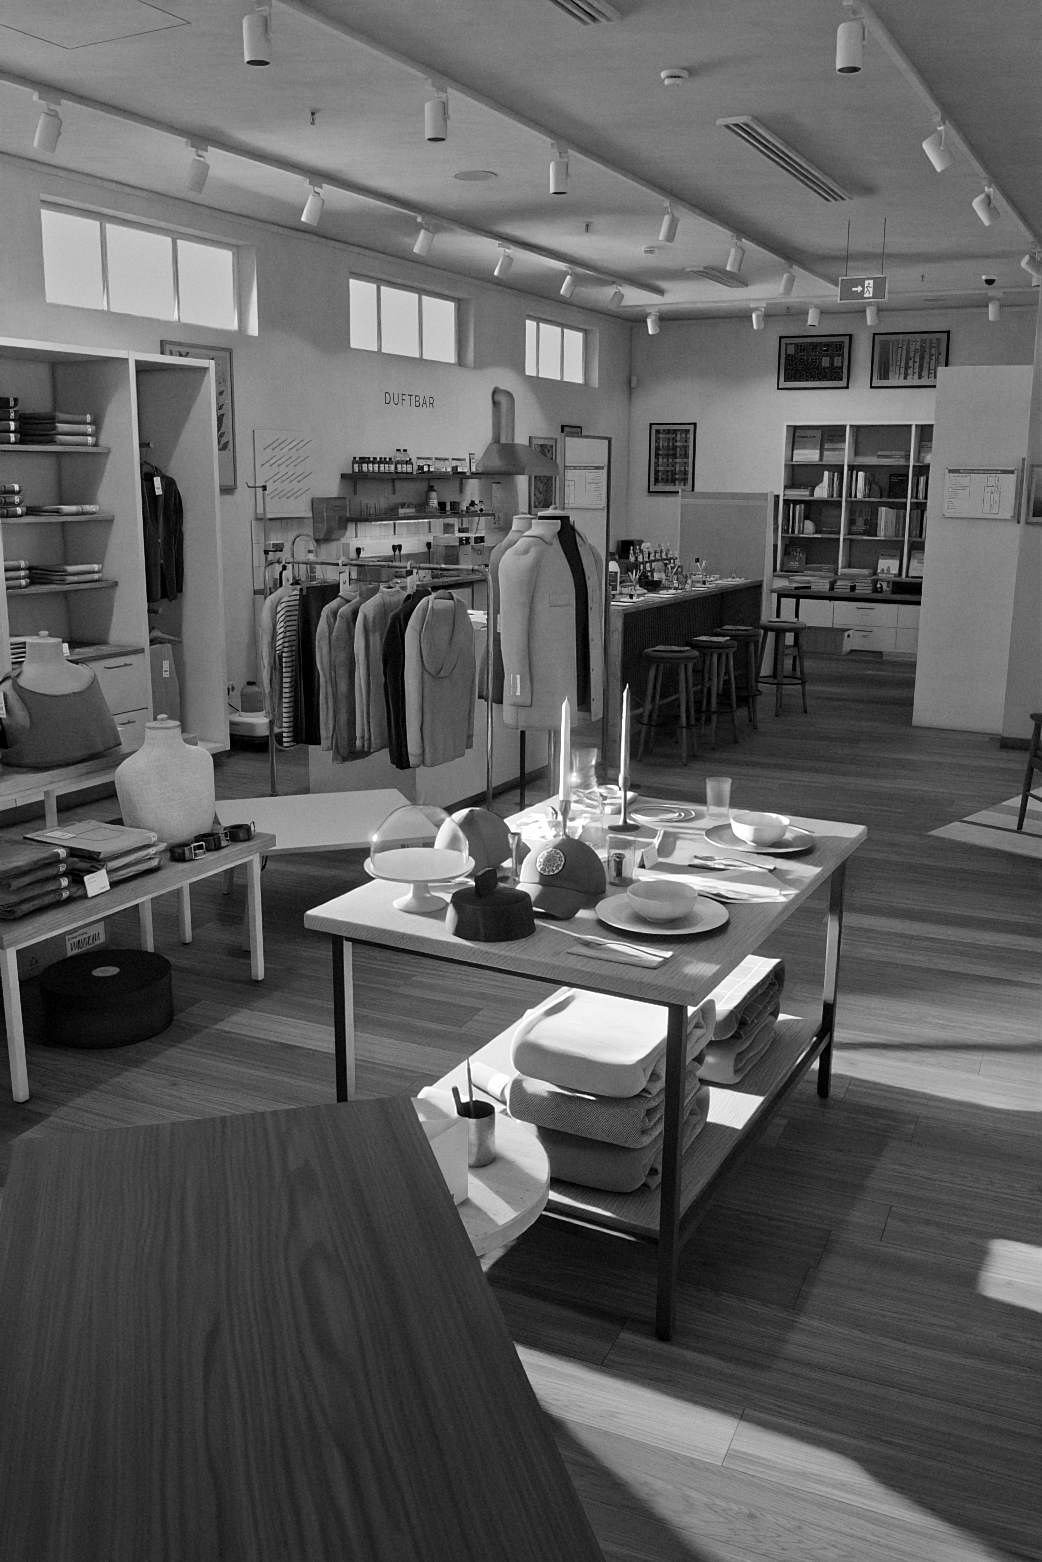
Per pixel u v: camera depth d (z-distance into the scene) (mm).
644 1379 2391
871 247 8657
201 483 7091
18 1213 1574
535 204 7440
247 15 4060
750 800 6759
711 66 4886
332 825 4770
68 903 3495
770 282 10280
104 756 4108
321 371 8653
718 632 8612
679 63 4856
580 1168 2614
